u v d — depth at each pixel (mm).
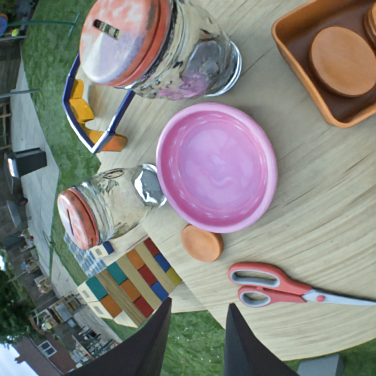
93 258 2131
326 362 739
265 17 123
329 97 121
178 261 284
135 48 68
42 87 1710
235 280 222
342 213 144
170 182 214
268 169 144
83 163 1529
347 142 126
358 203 133
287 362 1013
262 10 121
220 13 141
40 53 1544
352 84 93
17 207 4047
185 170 213
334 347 175
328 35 87
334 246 155
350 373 676
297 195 164
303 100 136
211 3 140
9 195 3988
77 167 1613
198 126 187
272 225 186
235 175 183
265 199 152
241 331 61
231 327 70
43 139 2007
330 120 98
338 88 99
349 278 151
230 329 71
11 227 4782
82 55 86
